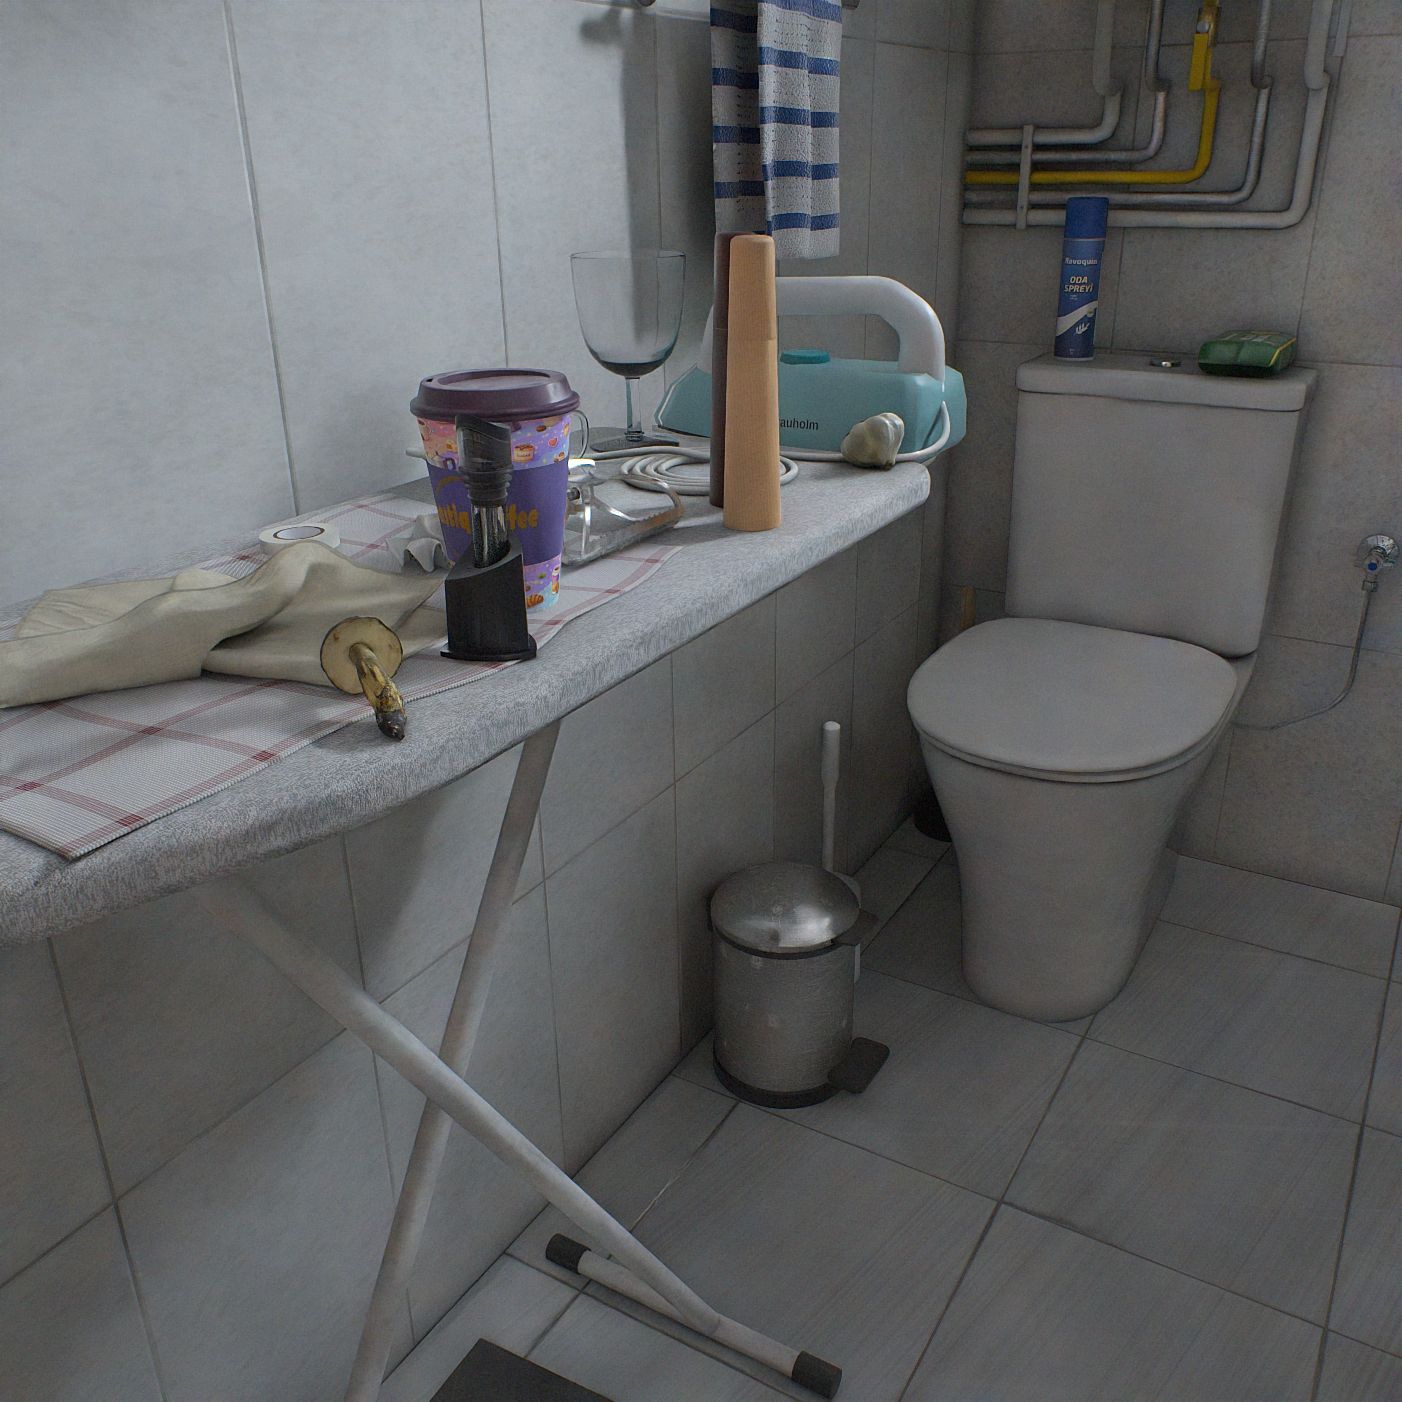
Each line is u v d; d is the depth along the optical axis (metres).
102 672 0.575
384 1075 1.149
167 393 0.828
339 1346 1.167
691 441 1.065
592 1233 1.013
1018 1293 1.319
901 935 1.919
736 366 0.780
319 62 0.881
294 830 0.497
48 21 0.719
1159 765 1.466
